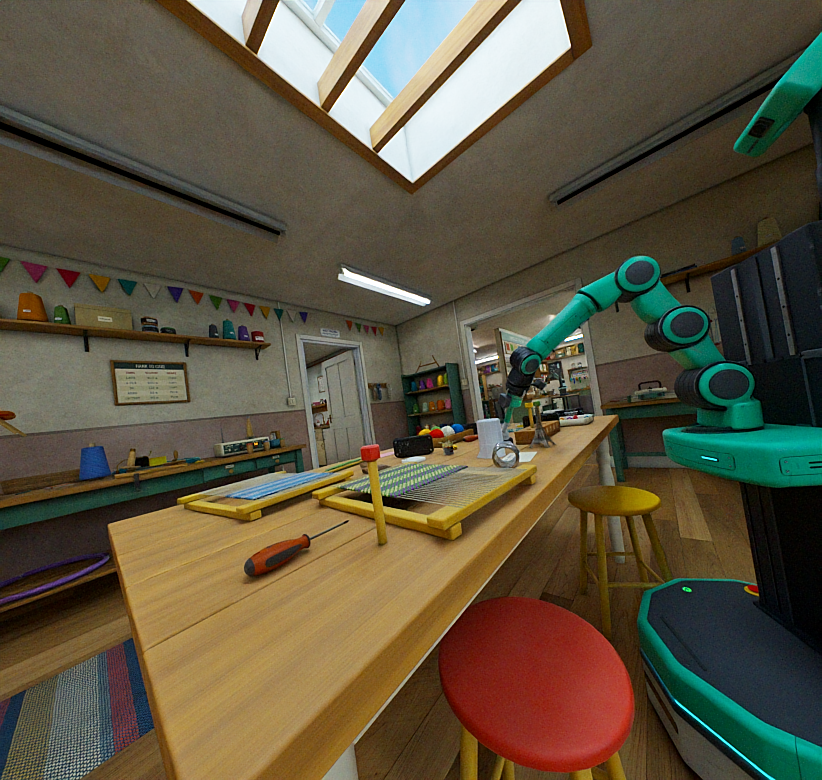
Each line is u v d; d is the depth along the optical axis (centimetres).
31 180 159.1
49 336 212.0
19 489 171.1
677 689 62.9
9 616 176.5
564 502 231.1
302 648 20.5
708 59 146.9
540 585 134.6
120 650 130.6
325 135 157.6
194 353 278.1
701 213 254.8
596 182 211.4
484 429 80.5
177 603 28.7
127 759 84.0
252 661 20.0
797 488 62.1
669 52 141.2
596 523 105.2
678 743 64.7
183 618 26.1
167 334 248.5
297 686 17.5
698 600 81.0
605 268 303.2
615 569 138.4
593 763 34.0
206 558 38.9
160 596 30.6
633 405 248.1
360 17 121.0
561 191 224.9
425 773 70.8
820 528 58.7
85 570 166.5
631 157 191.7
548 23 137.9
